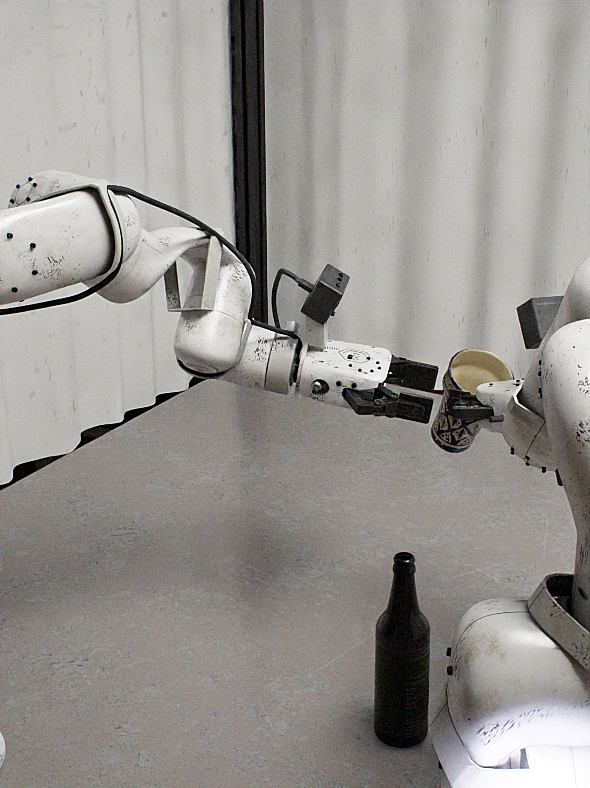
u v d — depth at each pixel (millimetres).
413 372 1457
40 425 1937
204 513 1778
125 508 1794
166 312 2160
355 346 1442
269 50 2186
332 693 1371
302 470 1912
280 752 1276
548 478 1882
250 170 2215
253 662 1428
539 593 753
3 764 1260
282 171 2261
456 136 2038
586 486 702
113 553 1670
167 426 2076
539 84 1944
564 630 735
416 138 2077
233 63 5728
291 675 1403
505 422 1045
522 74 1944
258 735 1302
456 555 1660
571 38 1876
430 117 2043
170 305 1352
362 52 2070
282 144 2241
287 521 1754
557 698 734
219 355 1327
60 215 1062
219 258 1323
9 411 1891
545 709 736
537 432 1004
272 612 1529
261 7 2124
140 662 1429
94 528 1737
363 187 2158
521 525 1740
